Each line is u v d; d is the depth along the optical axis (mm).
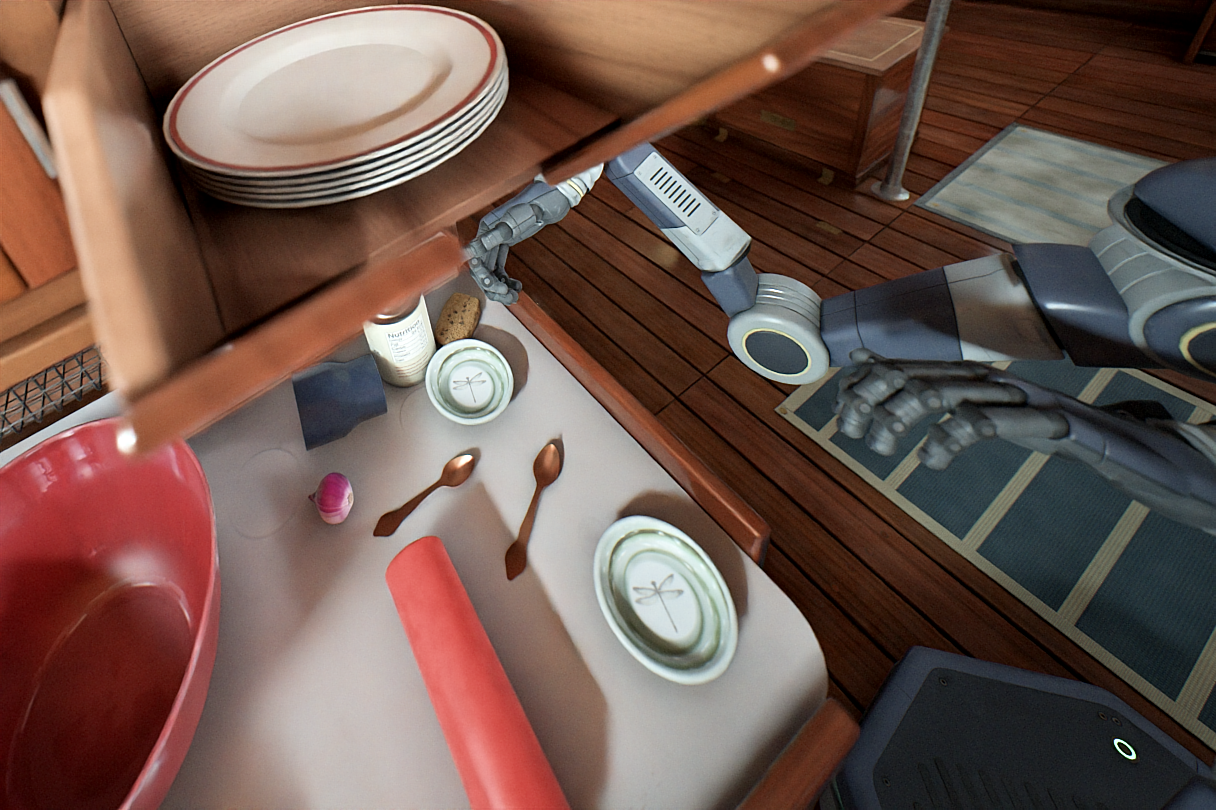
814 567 1057
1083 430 315
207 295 256
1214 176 381
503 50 379
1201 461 312
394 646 430
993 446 1154
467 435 558
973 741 709
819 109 1839
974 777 686
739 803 333
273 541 513
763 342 595
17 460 487
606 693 384
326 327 120
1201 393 1157
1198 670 856
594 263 1804
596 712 378
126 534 515
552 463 516
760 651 385
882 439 359
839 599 1012
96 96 182
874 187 1813
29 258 267
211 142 349
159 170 282
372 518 512
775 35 236
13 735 427
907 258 1572
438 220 297
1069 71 2094
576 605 428
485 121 334
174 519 502
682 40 279
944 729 721
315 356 120
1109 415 332
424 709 397
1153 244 400
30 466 492
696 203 625
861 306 562
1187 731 814
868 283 1533
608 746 364
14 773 410
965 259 1532
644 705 376
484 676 368
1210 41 1934
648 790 345
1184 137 1720
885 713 745
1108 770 669
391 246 288
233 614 471
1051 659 899
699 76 278
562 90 382
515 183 316
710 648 384
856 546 1069
